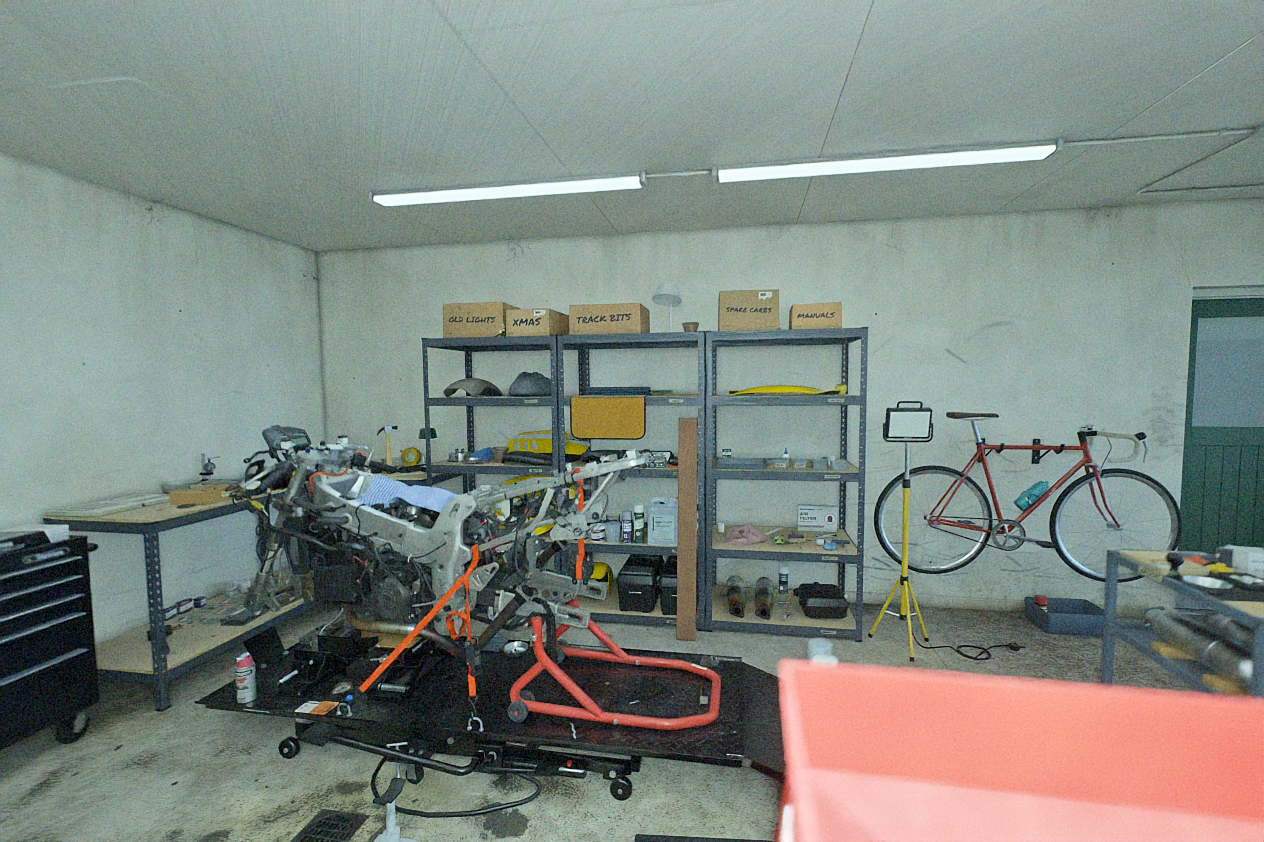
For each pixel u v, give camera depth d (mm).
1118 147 2516
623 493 4008
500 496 2205
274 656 2602
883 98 2067
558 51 1759
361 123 2228
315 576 2203
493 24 1626
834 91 2016
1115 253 3367
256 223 3571
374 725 2147
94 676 2387
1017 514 3562
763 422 3801
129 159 2559
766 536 3548
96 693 2395
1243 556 1958
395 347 4243
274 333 3917
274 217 3448
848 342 3549
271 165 2642
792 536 3509
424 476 3654
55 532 2294
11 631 2116
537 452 3754
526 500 2384
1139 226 3335
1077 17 1616
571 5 1548
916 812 619
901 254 3576
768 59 1813
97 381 2840
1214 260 3281
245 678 2227
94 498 2828
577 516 2132
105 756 2252
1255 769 582
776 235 3702
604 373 3972
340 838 1913
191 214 3322
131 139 2354
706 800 1987
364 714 2148
